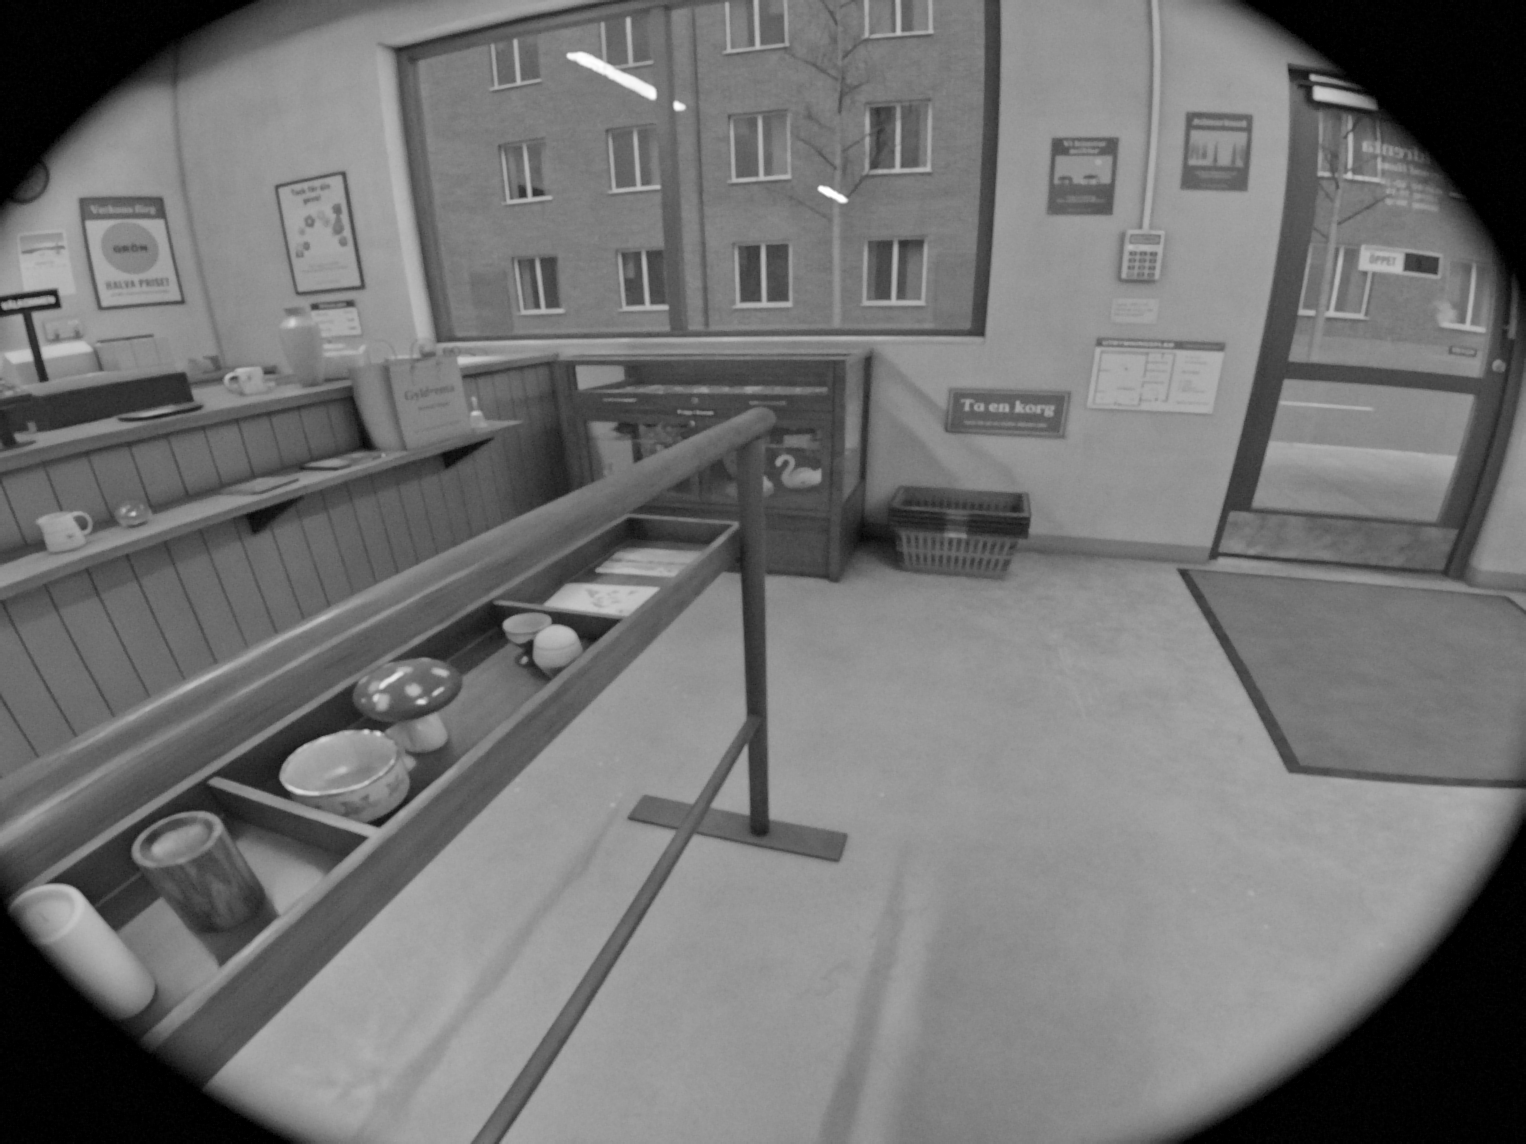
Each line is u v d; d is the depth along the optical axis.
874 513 2.970
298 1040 0.917
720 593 2.506
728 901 1.208
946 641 2.119
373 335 3.328
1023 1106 0.819
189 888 0.399
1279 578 2.482
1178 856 1.251
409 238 3.095
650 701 1.842
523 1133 0.802
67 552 1.269
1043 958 1.060
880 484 2.904
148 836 0.414
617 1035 0.957
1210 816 1.347
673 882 1.254
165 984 0.373
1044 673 1.923
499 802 1.472
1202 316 2.271
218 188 3.211
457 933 1.138
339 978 1.037
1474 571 2.327
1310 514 2.536
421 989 1.026
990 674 1.928
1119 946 1.068
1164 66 1.951
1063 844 1.306
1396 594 2.305
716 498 2.563
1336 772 1.435
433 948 1.106
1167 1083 0.820
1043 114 2.136
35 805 0.221
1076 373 2.487
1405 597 2.277
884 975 1.049
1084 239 2.279
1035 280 2.388
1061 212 2.259
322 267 3.230
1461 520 2.350
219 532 1.766
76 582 1.435
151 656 1.620
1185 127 2.020
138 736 0.264
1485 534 2.277
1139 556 2.712
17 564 1.209
